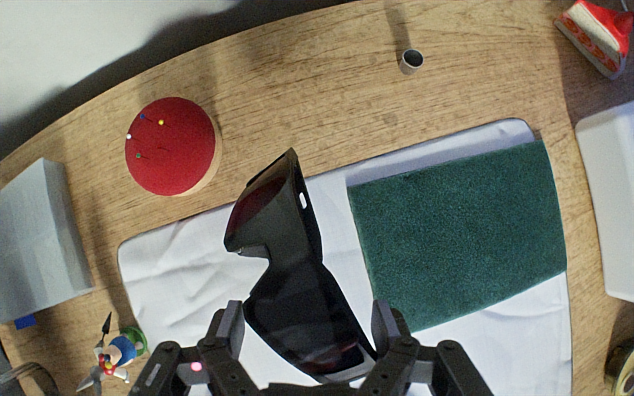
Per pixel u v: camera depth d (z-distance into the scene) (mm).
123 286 269
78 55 255
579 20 248
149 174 227
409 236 269
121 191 272
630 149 201
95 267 269
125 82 276
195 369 131
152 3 242
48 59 230
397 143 278
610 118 214
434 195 270
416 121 279
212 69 278
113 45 273
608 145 225
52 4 169
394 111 279
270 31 280
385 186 270
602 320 277
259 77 278
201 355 128
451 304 268
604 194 247
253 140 276
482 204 271
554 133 282
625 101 287
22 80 229
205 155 238
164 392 107
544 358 273
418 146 278
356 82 279
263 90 278
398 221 269
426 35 282
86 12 205
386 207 269
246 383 109
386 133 278
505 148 276
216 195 274
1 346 591
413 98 280
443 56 282
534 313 274
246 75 278
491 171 272
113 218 271
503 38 284
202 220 272
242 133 276
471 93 281
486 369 271
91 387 264
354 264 273
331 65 280
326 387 118
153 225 272
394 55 281
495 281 269
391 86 280
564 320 275
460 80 281
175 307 268
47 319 265
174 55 347
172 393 125
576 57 286
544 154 274
